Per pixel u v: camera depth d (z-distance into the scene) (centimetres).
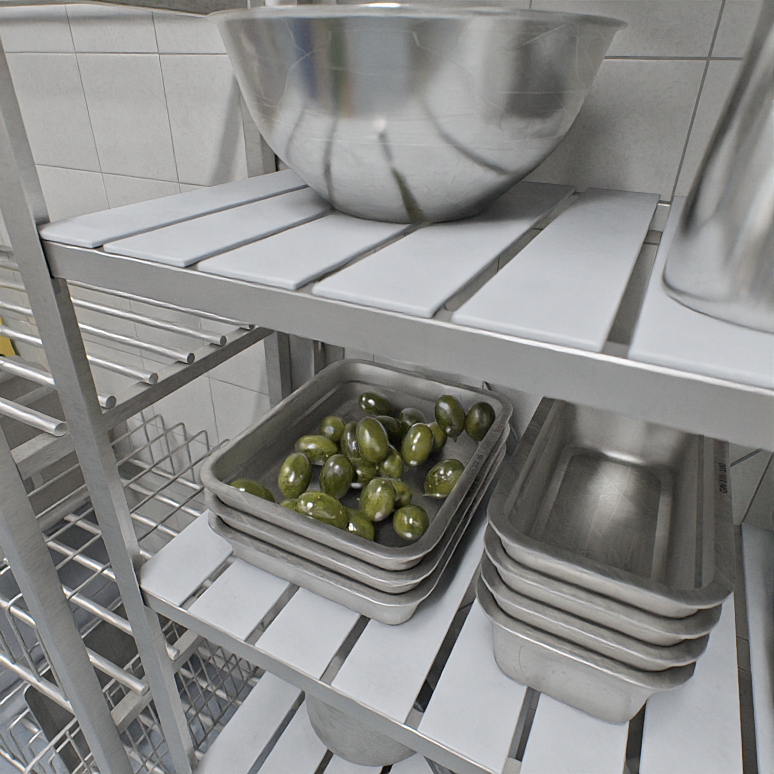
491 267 72.6
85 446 51.4
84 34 86.2
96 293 112.8
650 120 57.9
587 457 66.7
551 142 41.5
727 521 43.2
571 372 27.3
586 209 51.6
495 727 47.9
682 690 51.1
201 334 79.4
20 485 56.1
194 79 80.7
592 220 47.8
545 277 34.3
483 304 30.1
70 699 71.8
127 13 81.0
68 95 93.1
